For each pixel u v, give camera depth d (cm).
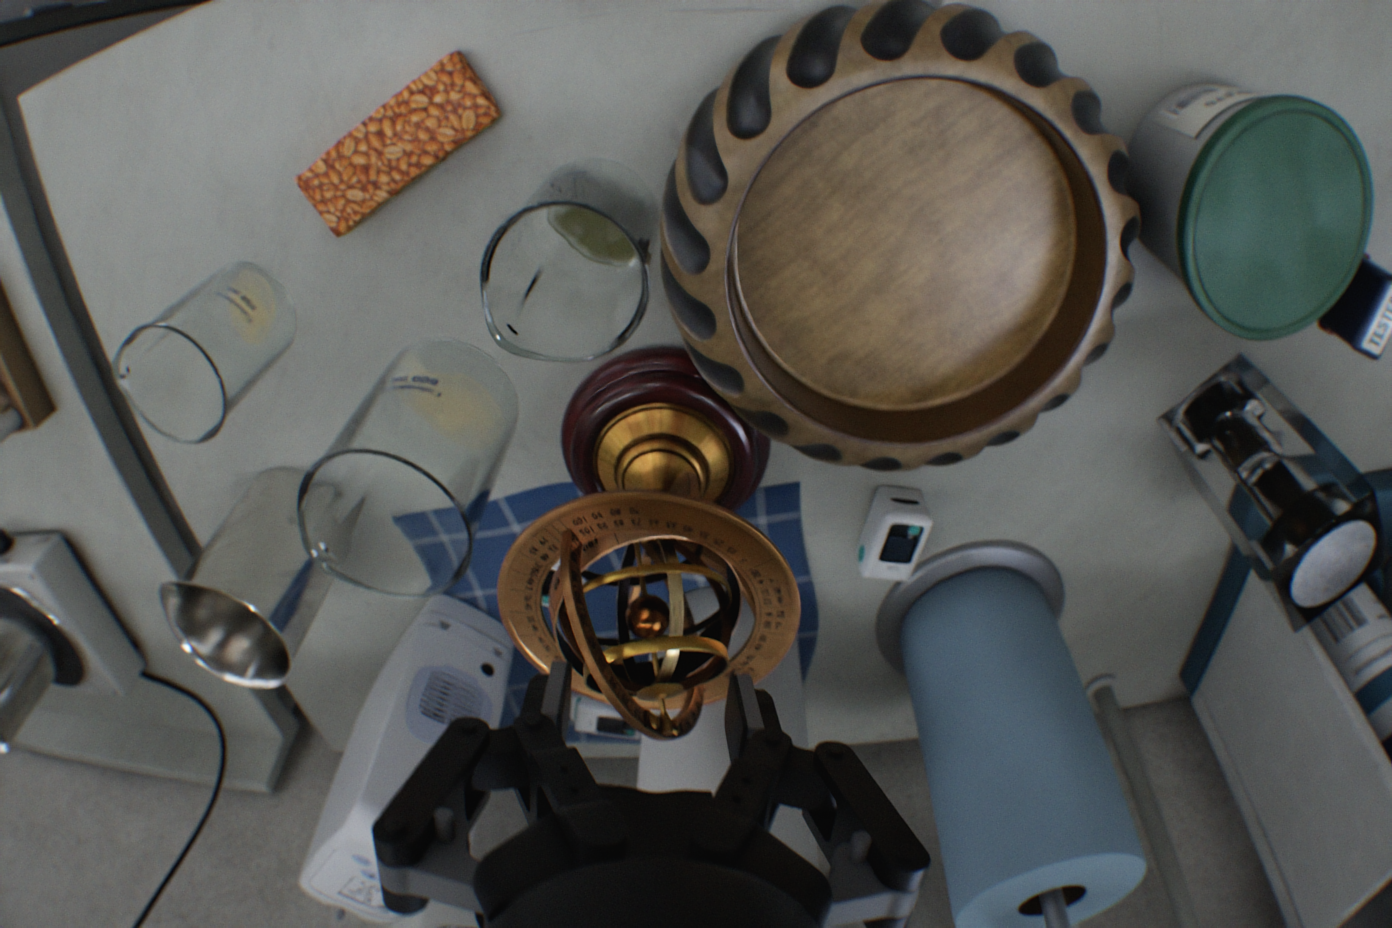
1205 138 29.1
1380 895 36.7
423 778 17.9
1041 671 43.7
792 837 39.1
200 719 68.6
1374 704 38.2
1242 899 47.0
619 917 11.6
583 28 33.8
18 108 37.7
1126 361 43.4
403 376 39.2
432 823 16.6
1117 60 33.3
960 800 40.1
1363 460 47.1
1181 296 40.7
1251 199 29.0
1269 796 44.4
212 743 68.3
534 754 19.0
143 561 55.3
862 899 16.4
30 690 49.4
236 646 45.6
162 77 33.7
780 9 33.2
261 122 35.8
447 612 53.5
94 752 66.7
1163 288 40.5
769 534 51.4
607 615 56.1
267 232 39.5
